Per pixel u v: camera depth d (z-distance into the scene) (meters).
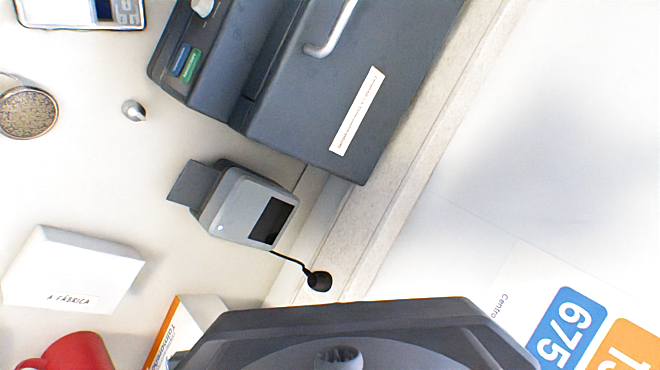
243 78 0.520
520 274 0.613
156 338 0.770
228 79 0.508
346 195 0.776
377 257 0.735
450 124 0.710
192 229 0.726
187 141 0.657
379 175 0.741
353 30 0.531
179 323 0.733
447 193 0.712
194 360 0.144
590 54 0.633
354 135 0.606
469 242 0.670
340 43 0.526
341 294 0.730
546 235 0.608
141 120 0.581
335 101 0.559
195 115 0.648
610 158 0.585
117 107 0.578
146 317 0.742
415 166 0.701
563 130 0.628
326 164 0.595
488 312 0.627
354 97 0.577
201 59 0.489
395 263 0.740
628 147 0.577
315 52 0.481
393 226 0.728
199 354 0.143
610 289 0.549
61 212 0.590
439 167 0.733
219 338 0.144
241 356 0.130
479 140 0.701
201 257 0.761
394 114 0.641
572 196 0.601
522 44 0.698
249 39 0.505
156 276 0.720
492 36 0.682
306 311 0.159
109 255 0.606
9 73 0.498
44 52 0.510
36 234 0.567
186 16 0.537
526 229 0.625
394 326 0.142
